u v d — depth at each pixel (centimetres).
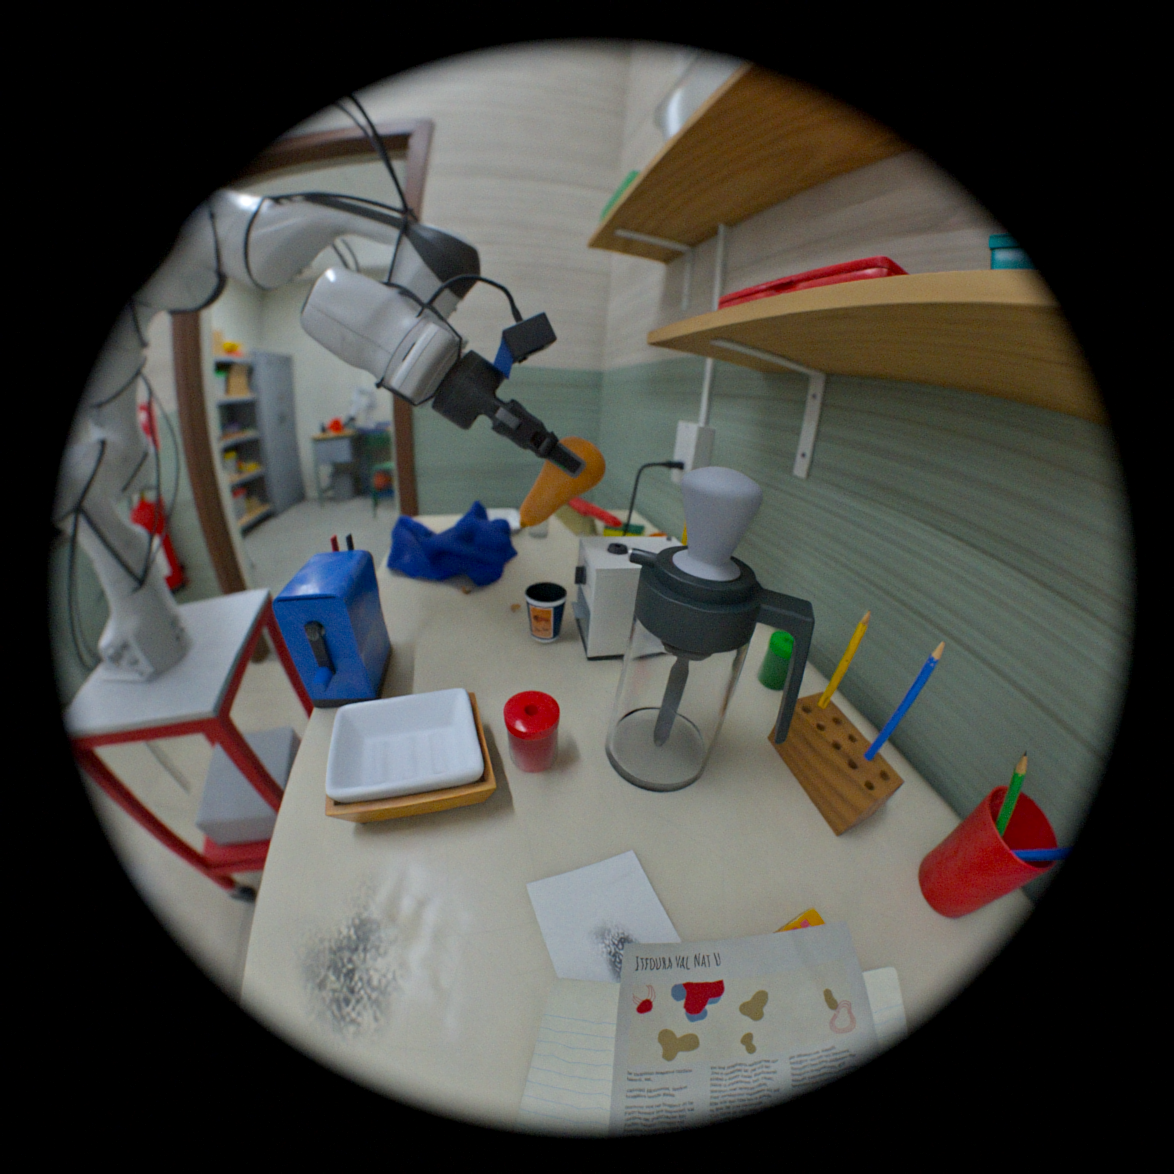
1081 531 12.4
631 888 18.7
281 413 292.0
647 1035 10.3
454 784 21.4
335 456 317.4
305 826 18.8
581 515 74.5
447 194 71.3
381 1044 8.3
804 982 11.3
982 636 21.6
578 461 35.6
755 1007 10.9
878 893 16.3
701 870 20.2
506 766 27.3
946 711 24.7
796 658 19.9
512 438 31.5
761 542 52.7
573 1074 8.5
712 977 12.9
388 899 16.2
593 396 119.3
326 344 25.0
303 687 72.0
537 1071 8.5
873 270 13.4
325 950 12.0
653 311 75.9
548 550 67.3
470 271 29.7
